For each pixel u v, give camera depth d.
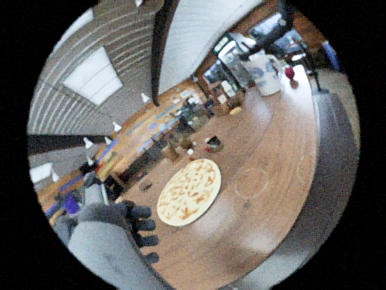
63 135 1.233
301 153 0.115
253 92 0.711
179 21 1.335
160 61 2.272
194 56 4.034
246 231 0.090
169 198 0.267
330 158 0.136
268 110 0.325
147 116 6.191
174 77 5.280
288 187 0.098
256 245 0.061
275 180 0.127
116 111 3.730
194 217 0.164
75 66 0.539
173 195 0.269
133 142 5.895
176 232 0.153
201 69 6.114
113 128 4.945
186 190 0.255
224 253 0.075
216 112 0.754
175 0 0.439
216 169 0.257
